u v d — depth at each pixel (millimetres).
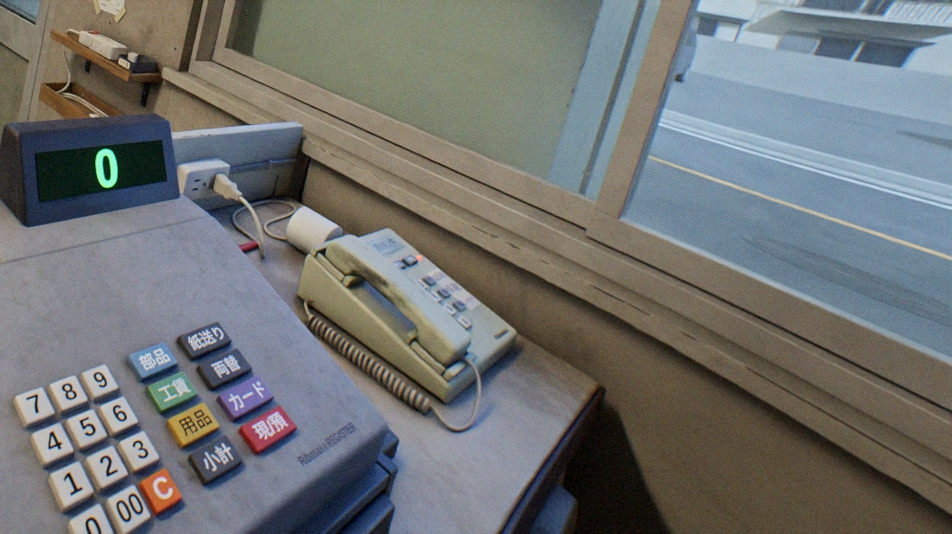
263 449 339
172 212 511
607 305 695
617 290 705
